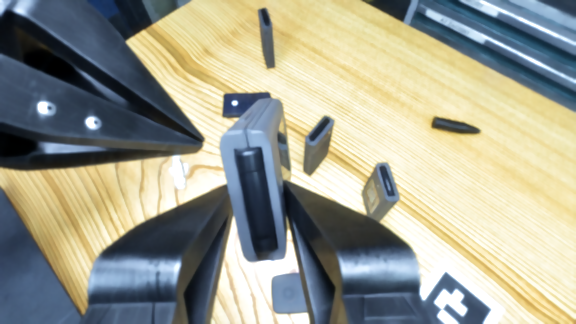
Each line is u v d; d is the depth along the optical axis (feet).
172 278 0.221
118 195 1.717
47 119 0.300
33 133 0.294
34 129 0.290
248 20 2.366
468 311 1.391
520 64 2.556
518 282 1.441
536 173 1.695
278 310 1.382
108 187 1.742
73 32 0.334
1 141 0.379
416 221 1.592
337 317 0.246
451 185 1.678
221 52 2.214
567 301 1.397
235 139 0.373
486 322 1.369
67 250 1.583
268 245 0.400
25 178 1.787
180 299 0.231
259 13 1.888
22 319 1.359
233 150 0.378
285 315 1.409
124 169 1.793
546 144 1.777
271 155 0.374
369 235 0.266
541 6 2.202
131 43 2.290
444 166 1.733
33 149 0.372
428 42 2.191
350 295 0.232
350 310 0.223
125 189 1.733
